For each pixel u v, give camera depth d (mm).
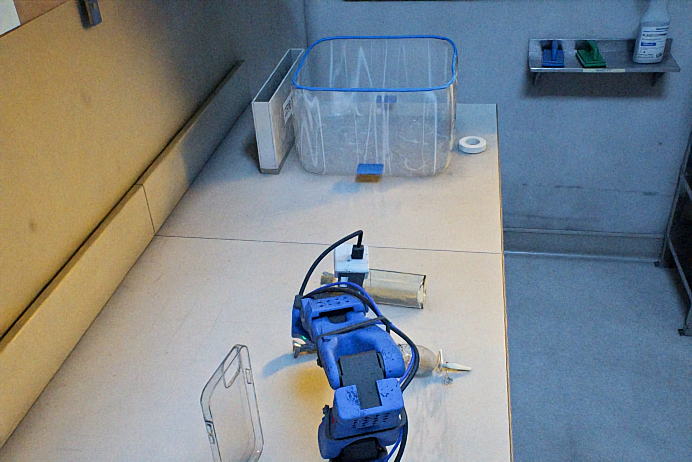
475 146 1375
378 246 1121
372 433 556
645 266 2520
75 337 951
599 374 2085
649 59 2059
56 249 933
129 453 796
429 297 1005
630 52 2154
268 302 1013
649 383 2047
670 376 2067
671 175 2364
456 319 962
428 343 924
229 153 1433
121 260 1068
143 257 1128
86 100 988
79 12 962
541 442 1885
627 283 2443
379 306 993
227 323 978
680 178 2334
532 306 2362
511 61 2236
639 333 2227
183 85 1319
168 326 979
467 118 1522
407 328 951
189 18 1334
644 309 2323
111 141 1062
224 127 1492
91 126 1004
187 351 934
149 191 1151
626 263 2540
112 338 964
